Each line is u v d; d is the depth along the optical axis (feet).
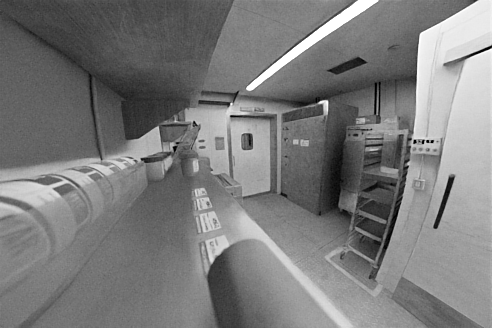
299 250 5.875
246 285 0.172
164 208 0.701
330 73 6.410
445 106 2.254
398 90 6.371
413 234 2.973
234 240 0.455
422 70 2.474
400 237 3.275
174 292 0.276
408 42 3.477
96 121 1.003
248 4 2.793
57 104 0.634
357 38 3.717
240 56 5.078
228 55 4.971
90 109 0.961
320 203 8.433
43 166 0.537
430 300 2.491
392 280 3.383
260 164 12.241
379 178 3.913
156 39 0.667
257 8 2.915
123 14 0.468
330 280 4.279
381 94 7.235
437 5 2.465
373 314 2.936
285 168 11.319
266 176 12.740
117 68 0.871
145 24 0.549
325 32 3.378
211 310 0.241
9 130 0.427
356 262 4.814
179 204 0.747
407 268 2.900
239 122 10.766
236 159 11.187
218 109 9.222
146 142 2.617
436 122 2.421
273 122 11.365
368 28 3.213
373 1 2.230
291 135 9.868
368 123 6.799
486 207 1.885
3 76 0.432
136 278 0.303
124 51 0.710
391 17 2.733
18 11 0.419
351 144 7.232
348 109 8.099
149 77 1.095
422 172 2.778
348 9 2.583
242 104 9.875
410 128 6.175
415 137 2.767
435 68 2.259
